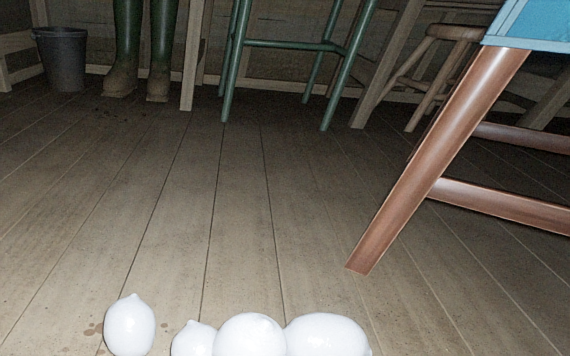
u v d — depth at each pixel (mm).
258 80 1481
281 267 526
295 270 522
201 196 695
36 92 1279
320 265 535
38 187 692
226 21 1385
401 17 906
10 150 834
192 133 997
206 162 834
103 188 702
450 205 716
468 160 931
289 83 1466
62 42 1176
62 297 453
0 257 512
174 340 340
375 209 687
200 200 682
